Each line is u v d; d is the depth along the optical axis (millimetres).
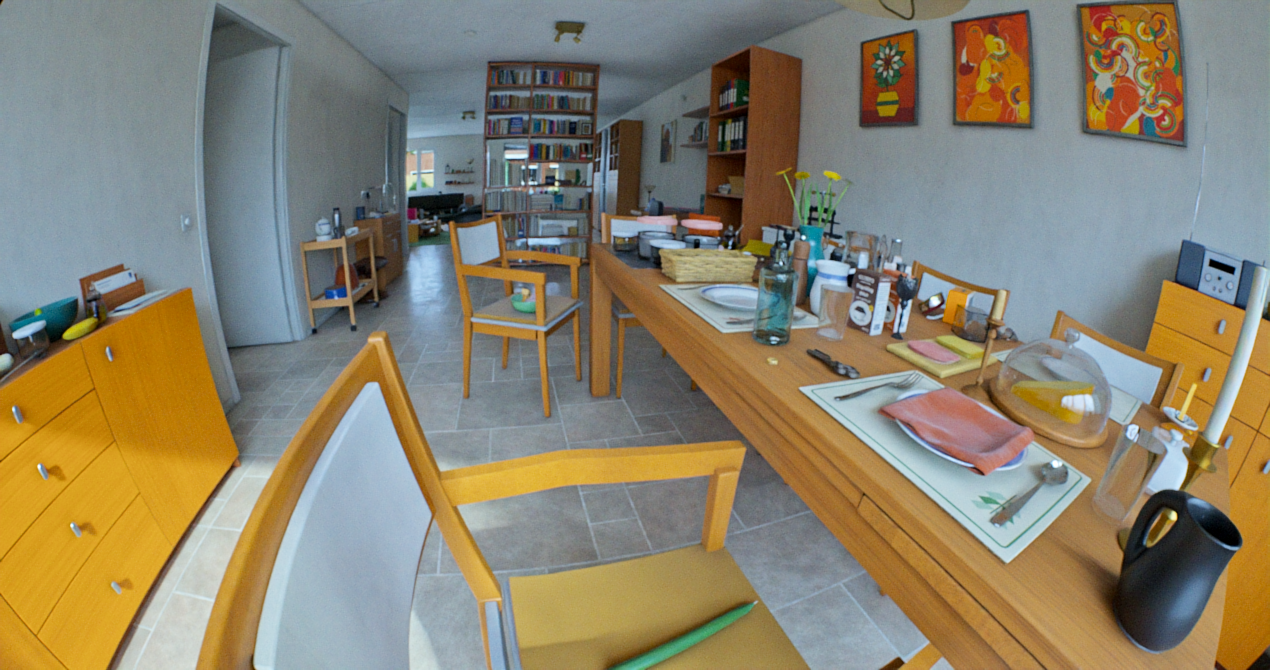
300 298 2586
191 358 967
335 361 2315
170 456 785
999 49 1319
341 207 3338
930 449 408
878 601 978
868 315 874
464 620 900
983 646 246
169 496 738
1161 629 106
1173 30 436
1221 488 219
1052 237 1338
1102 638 149
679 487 1527
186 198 1178
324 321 3022
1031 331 1506
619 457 570
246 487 1133
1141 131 759
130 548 497
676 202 5928
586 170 12242
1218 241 534
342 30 2463
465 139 10841
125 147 697
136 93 669
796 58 2919
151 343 746
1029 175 1398
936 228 2047
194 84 1027
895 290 898
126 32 482
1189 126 544
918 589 343
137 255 883
